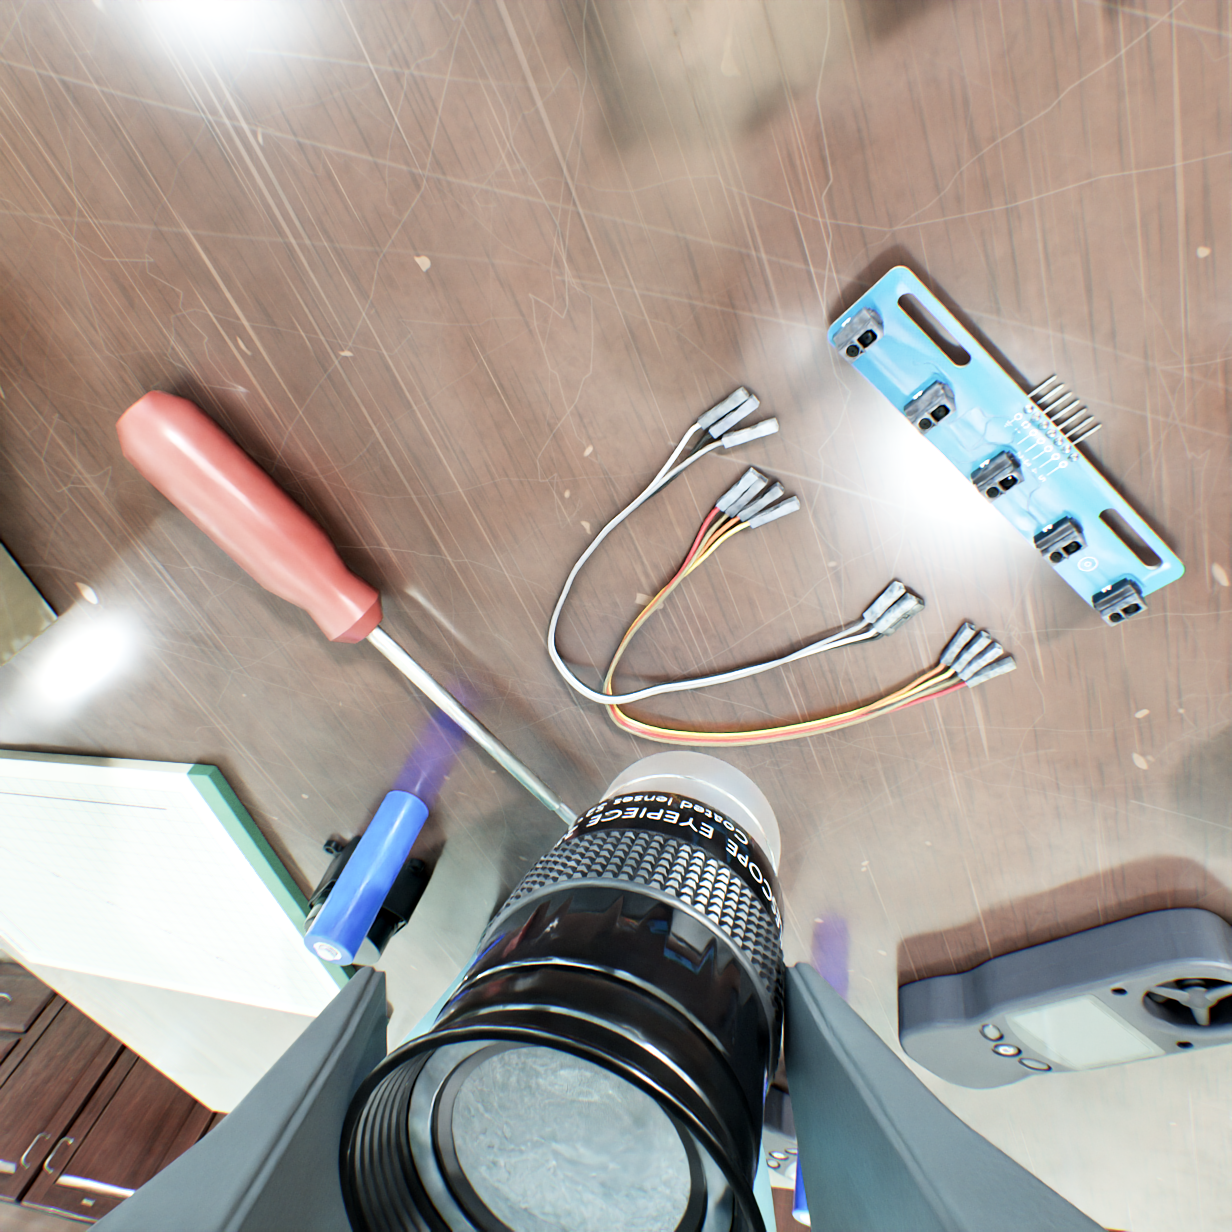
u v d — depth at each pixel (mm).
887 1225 66
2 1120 2580
